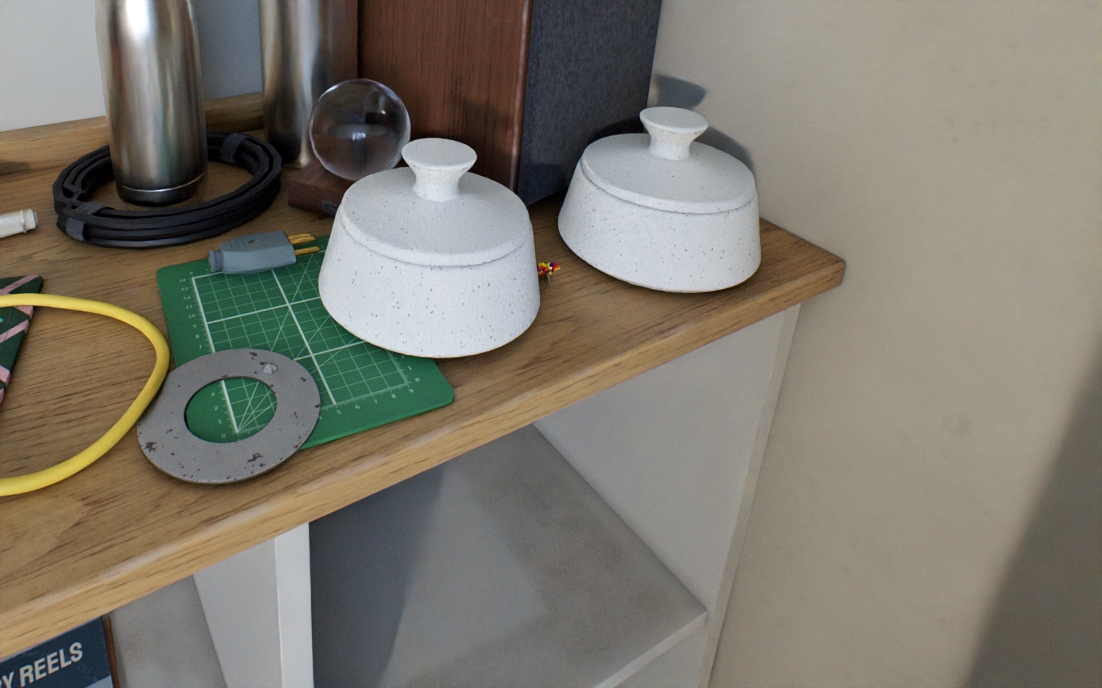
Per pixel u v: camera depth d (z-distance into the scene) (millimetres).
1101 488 416
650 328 447
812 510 582
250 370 398
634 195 475
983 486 470
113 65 507
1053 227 417
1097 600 426
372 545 700
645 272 475
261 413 372
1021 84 420
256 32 717
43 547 304
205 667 596
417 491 758
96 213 521
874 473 533
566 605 650
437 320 400
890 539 530
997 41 427
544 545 704
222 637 562
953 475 485
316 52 602
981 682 489
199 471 336
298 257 506
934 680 517
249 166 629
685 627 637
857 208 514
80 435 360
